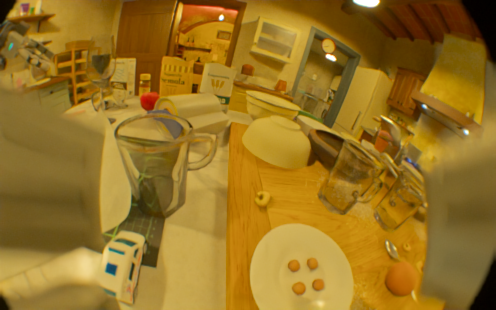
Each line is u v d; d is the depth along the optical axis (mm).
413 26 723
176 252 139
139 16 1385
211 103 344
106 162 204
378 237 177
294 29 1555
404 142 1393
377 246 161
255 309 91
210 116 333
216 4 1560
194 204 200
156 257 125
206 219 185
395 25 1043
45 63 111
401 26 913
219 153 320
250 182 230
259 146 294
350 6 1209
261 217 179
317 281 108
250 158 287
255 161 282
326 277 117
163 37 1697
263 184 233
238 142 329
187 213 185
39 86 484
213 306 103
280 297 96
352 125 2100
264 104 427
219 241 164
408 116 1393
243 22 1721
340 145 440
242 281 112
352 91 2097
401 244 164
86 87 1497
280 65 2112
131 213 154
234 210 179
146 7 1317
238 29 1773
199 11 2804
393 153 544
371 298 93
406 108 1303
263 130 296
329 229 182
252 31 1806
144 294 92
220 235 171
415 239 175
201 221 181
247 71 1918
